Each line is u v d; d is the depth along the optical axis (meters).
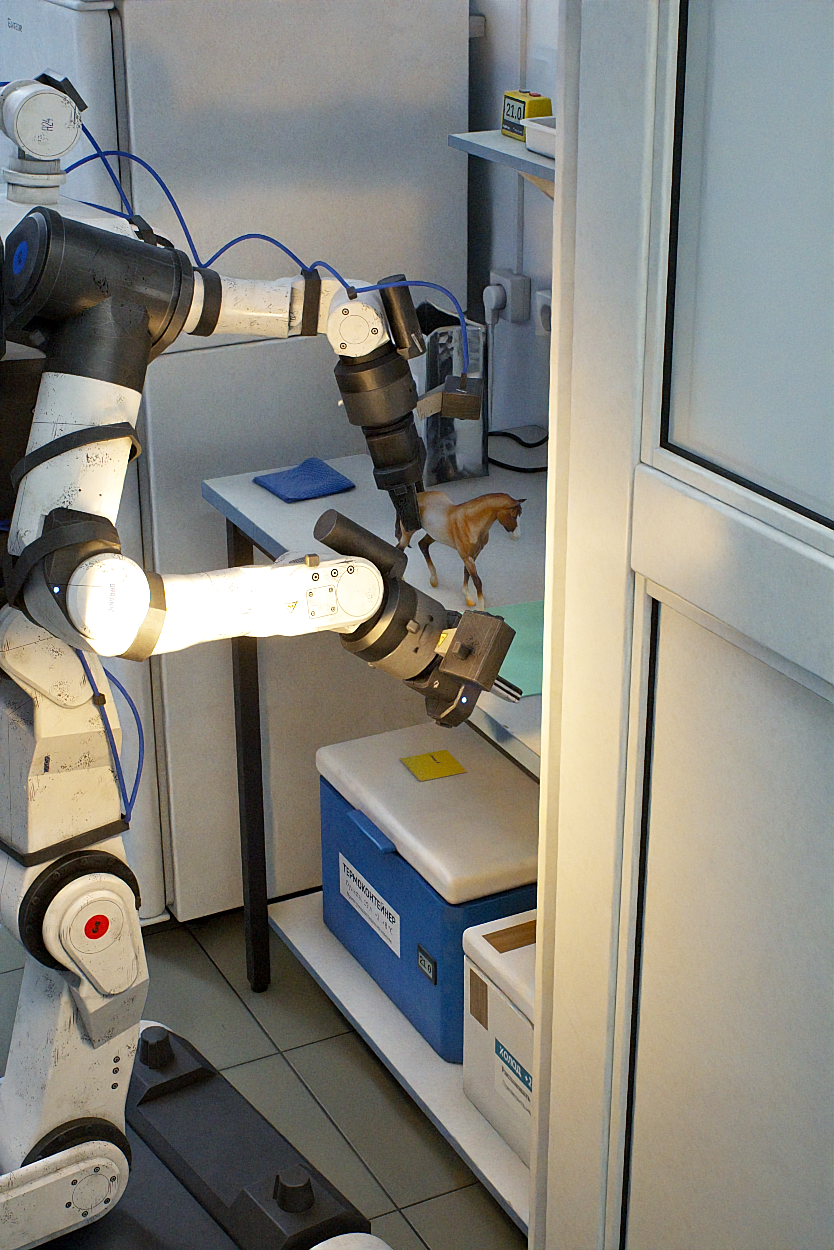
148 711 3.084
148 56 2.704
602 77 1.468
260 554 3.070
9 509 1.943
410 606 1.938
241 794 3.004
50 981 2.253
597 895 1.721
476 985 2.566
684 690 1.568
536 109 2.641
